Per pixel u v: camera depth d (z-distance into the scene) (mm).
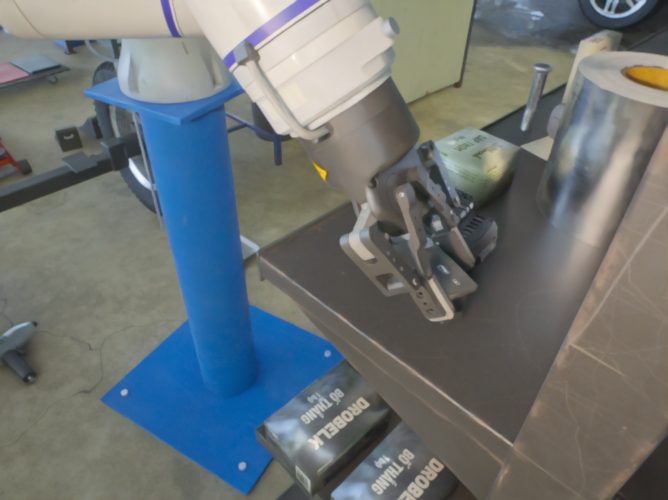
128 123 2050
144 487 1214
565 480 249
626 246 174
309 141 322
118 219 2064
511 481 282
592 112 437
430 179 370
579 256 477
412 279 331
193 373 1465
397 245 349
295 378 1461
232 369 1337
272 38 292
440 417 373
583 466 236
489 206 540
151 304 1694
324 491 665
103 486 1212
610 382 204
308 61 280
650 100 403
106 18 380
